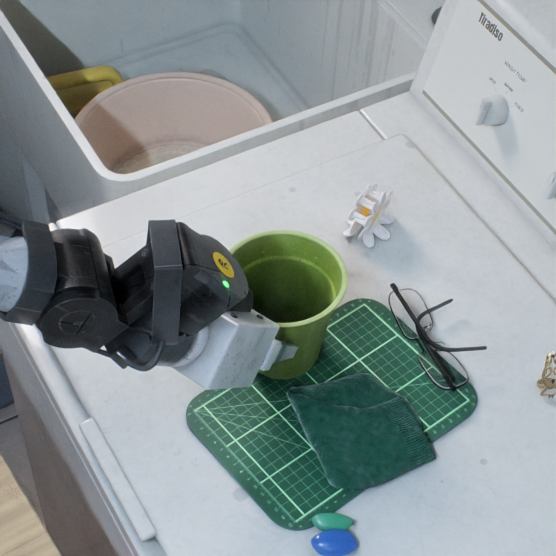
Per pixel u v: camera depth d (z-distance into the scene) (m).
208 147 1.561
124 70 2.112
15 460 2.269
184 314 0.957
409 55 1.729
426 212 1.386
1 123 2.398
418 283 1.319
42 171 1.919
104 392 1.222
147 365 0.957
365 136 1.499
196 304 0.952
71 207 1.814
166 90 1.943
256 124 1.889
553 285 1.352
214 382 1.038
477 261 1.341
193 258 0.933
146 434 1.192
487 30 1.420
